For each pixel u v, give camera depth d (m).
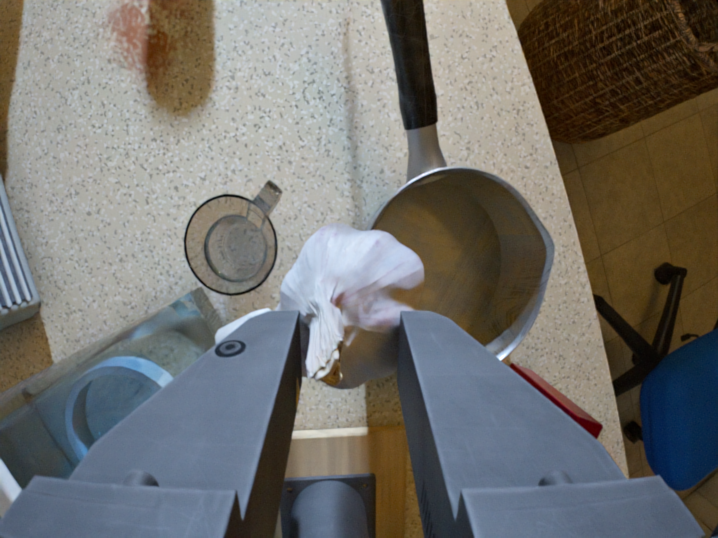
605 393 0.370
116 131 0.293
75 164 0.293
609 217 1.300
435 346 0.104
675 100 0.751
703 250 1.359
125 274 0.311
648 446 0.992
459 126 0.317
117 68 0.285
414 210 0.320
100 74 0.284
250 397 0.083
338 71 0.301
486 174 0.259
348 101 0.306
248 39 0.291
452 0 0.300
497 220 0.319
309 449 0.336
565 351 0.358
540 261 0.282
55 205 0.296
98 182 0.297
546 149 0.326
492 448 0.071
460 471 0.066
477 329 0.329
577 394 0.367
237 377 0.090
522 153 0.325
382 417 0.351
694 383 0.865
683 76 0.655
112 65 0.284
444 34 0.304
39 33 0.272
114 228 0.304
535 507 0.051
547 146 0.326
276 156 0.308
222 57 0.292
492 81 0.313
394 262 0.127
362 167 0.315
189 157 0.301
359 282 0.121
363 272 0.122
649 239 1.328
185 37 0.286
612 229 1.308
